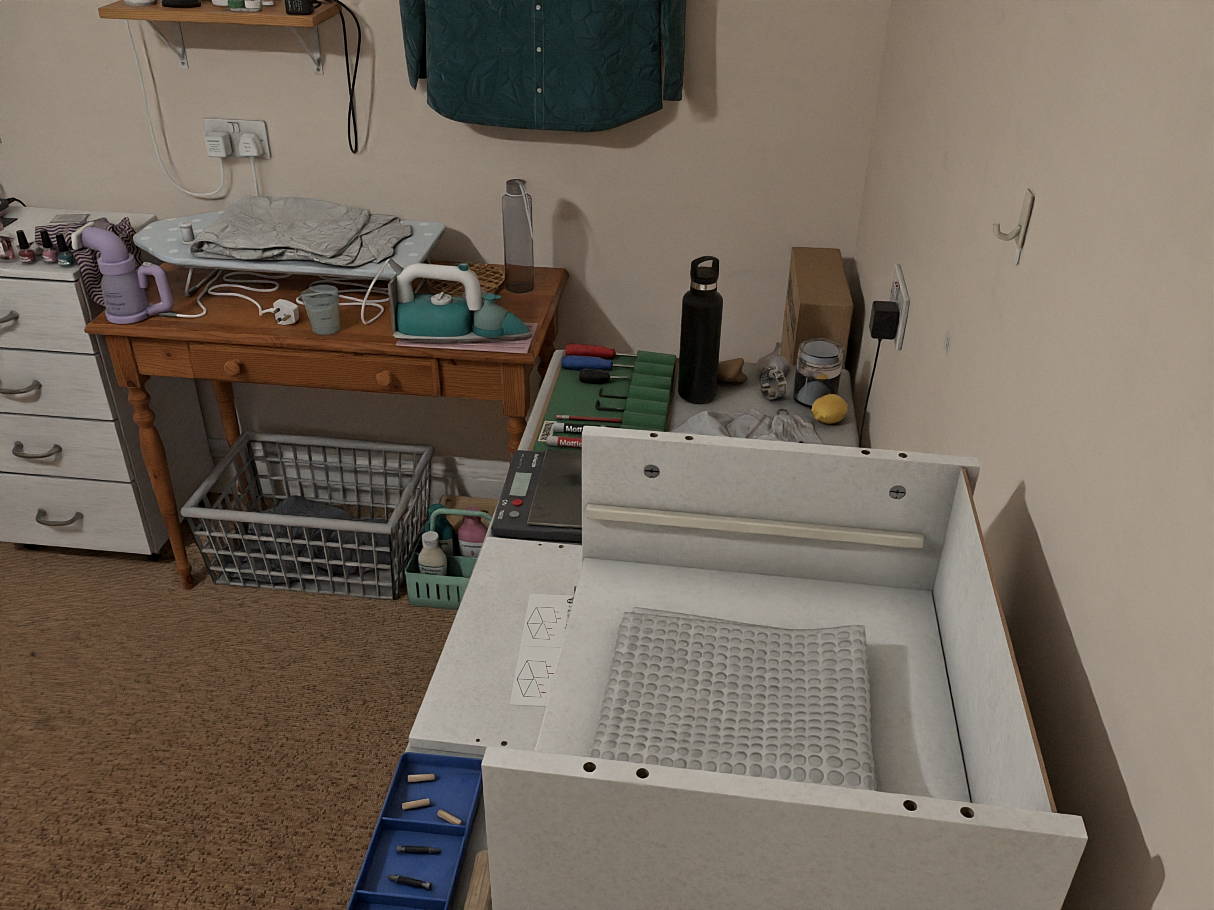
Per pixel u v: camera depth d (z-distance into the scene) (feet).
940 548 3.180
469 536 8.466
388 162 7.947
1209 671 1.910
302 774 7.060
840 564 3.264
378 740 7.311
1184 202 2.171
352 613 8.408
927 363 4.733
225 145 7.905
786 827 2.063
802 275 7.227
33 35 7.785
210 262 7.290
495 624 4.694
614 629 3.105
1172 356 2.168
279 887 6.350
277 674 7.836
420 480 8.809
